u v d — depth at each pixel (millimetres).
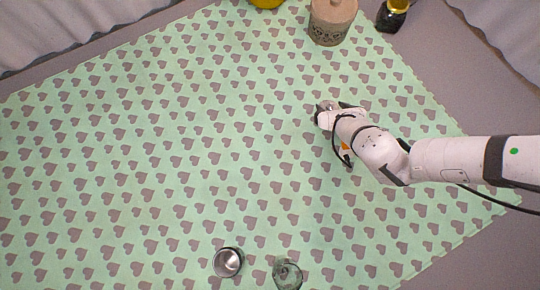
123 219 741
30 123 821
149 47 899
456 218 742
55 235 729
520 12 796
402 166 494
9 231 732
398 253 717
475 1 889
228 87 856
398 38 911
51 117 827
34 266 708
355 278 699
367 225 737
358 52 894
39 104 839
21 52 846
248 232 732
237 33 914
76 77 866
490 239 728
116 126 819
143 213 746
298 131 814
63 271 704
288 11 941
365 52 894
